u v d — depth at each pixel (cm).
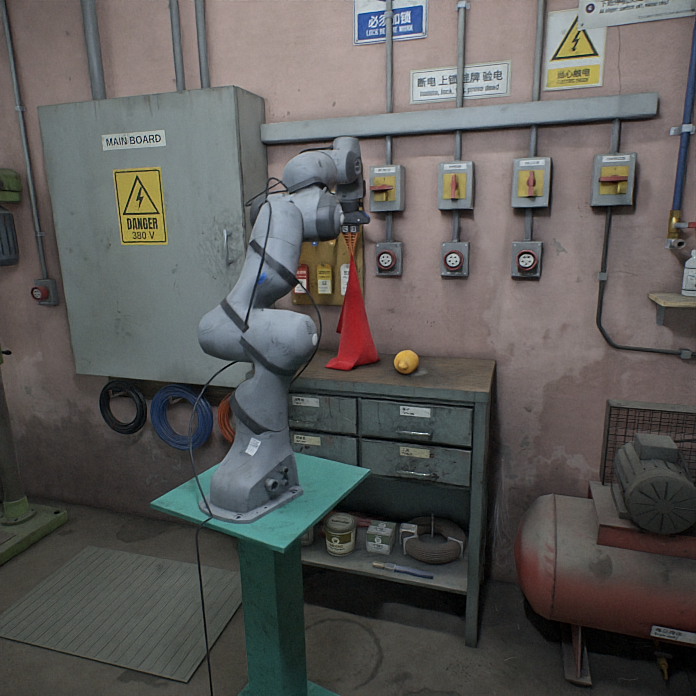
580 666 156.7
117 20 192.8
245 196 174.0
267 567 112.5
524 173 156.0
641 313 162.1
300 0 171.6
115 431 239.2
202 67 180.2
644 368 165.4
